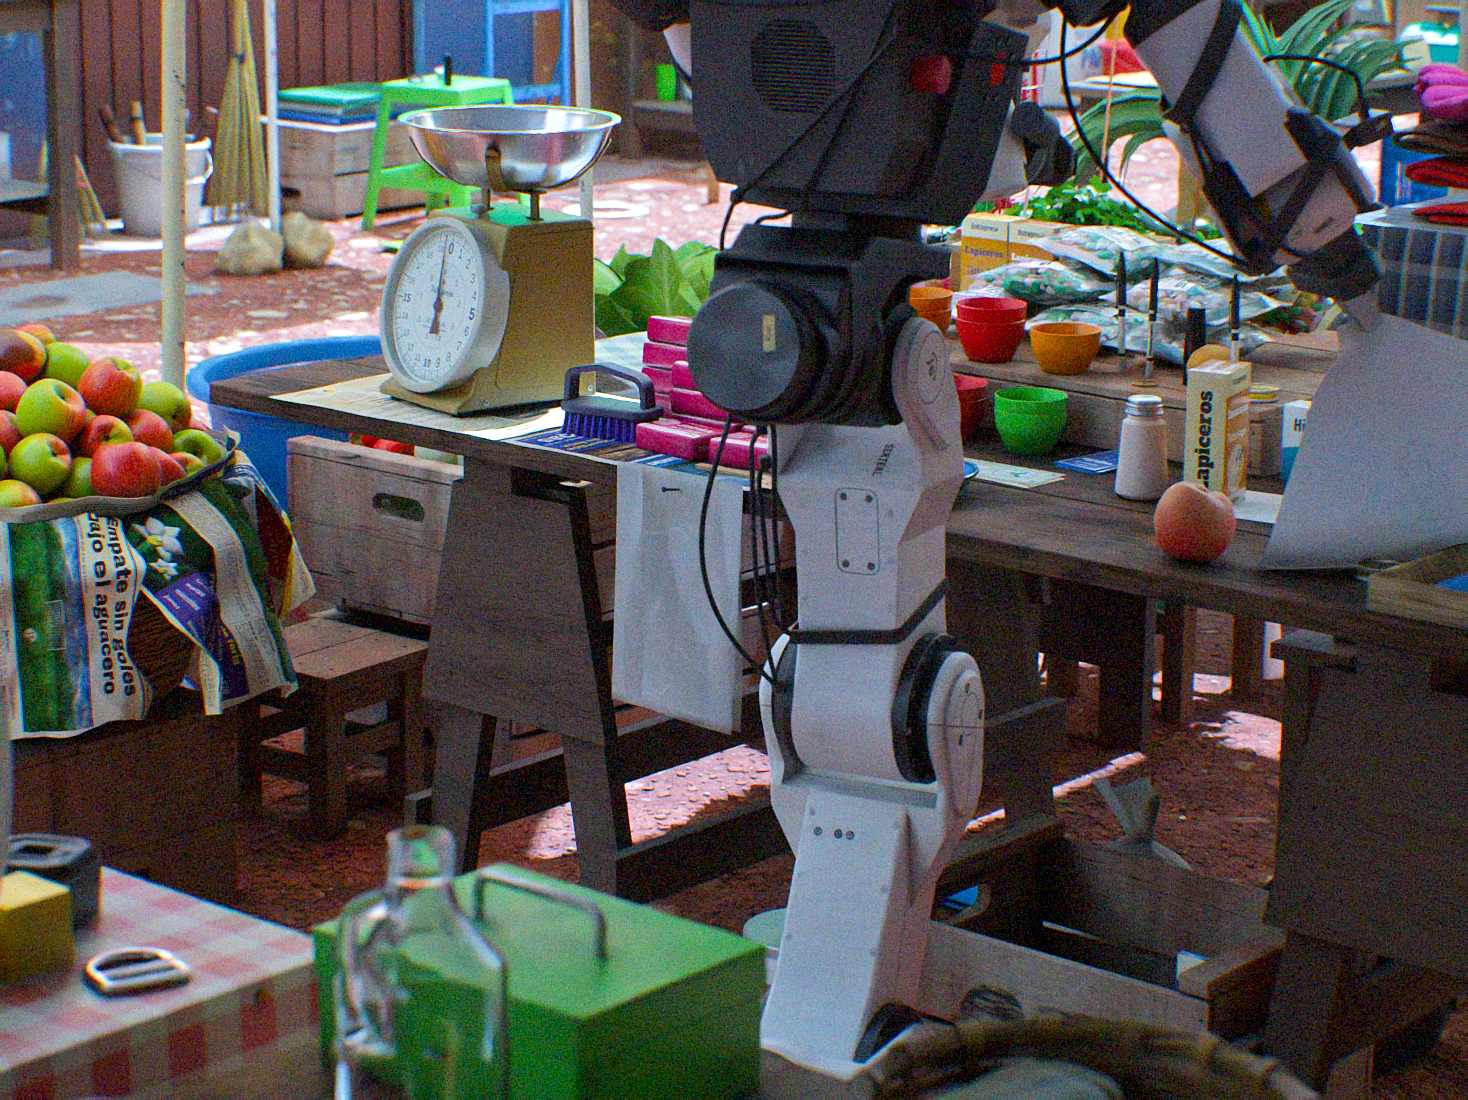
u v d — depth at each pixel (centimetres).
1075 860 411.4
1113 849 424.3
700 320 299.5
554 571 413.2
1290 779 432.6
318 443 506.9
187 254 971.5
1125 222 540.6
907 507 318.0
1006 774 483.1
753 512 322.6
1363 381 343.6
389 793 496.3
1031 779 480.4
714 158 306.0
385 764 514.1
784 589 539.7
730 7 301.4
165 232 519.5
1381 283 546.5
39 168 973.9
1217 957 368.0
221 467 443.9
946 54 303.9
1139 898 406.2
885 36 295.6
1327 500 344.2
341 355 609.7
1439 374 339.5
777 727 330.5
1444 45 1437.5
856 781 334.1
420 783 496.3
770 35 311.2
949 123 304.2
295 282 928.0
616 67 1174.1
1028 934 414.2
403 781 494.2
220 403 436.2
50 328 861.2
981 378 412.1
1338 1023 356.3
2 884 227.7
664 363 416.0
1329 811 347.9
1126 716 526.2
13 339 453.1
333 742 480.2
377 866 474.2
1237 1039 367.0
